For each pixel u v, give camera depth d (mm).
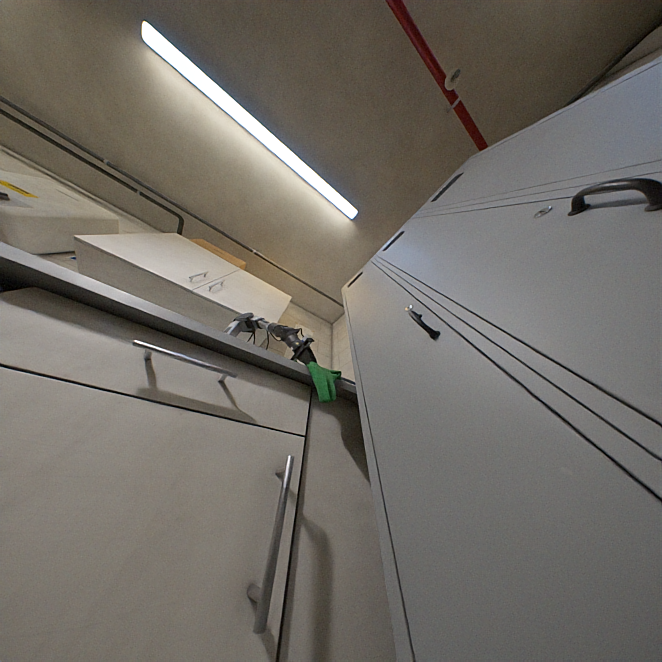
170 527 203
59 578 153
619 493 132
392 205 1451
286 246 1685
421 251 604
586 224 254
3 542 151
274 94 1085
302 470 335
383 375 400
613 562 121
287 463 285
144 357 308
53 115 1160
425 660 155
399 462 266
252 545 228
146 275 835
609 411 155
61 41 978
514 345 238
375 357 462
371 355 481
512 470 178
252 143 1228
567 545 136
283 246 1685
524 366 217
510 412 203
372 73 1027
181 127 1184
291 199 1437
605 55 972
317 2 889
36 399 214
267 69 1025
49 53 1004
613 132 304
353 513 331
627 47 920
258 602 181
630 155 262
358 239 1630
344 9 900
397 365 384
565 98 1072
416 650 161
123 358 294
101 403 243
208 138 1216
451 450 225
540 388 196
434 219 672
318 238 1631
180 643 162
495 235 380
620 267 201
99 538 175
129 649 149
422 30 934
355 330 650
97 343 289
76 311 304
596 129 335
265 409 371
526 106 1096
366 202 1441
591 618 116
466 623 150
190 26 940
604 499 135
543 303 240
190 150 1258
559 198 314
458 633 150
